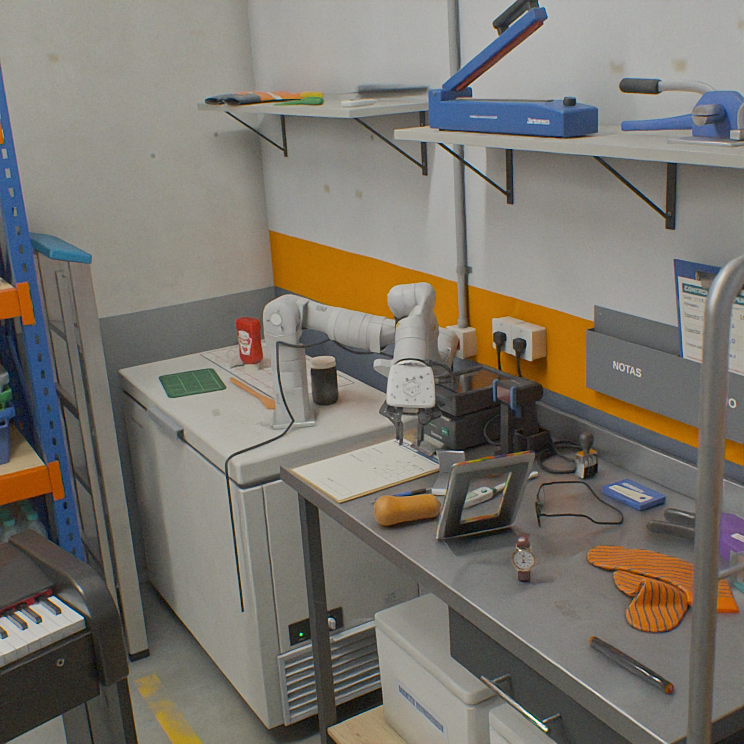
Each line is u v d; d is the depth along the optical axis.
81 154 3.212
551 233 2.267
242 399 2.945
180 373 3.215
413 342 2.155
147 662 3.198
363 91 2.688
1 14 3.000
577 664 1.525
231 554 2.685
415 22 2.552
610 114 2.033
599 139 1.786
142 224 3.366
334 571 2.713
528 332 2.342
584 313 2.227
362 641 2.813
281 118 3.317
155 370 3.273
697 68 1.822
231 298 3.592
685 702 1.424
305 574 2.419
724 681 1.464
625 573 1.755
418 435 2.075
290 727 2.847
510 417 2.231
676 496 2.049
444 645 2.303
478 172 2.299
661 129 1.740
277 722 2.737
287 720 2.737
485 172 2.431
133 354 3.457
